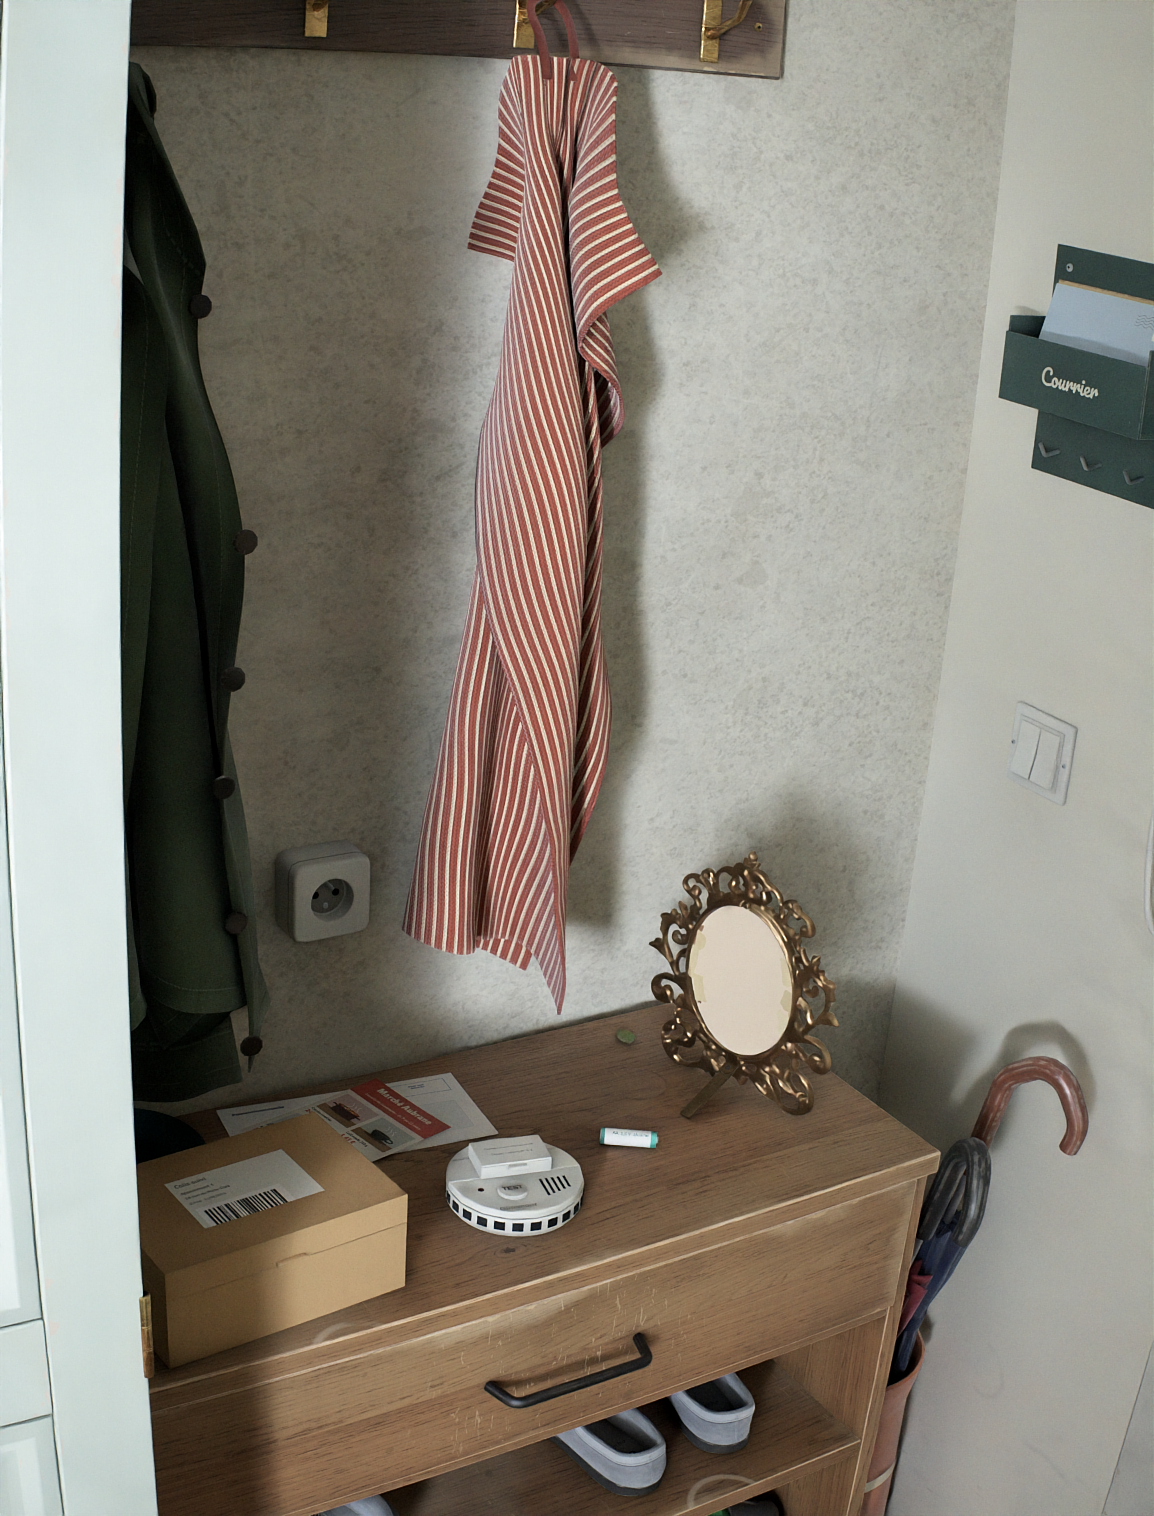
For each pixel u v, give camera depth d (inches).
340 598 61.34
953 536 74.77
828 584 72.14
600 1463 66.55
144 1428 42.84
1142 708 67.82
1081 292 66.82
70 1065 38.51
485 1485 66.50
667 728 70.42
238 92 53.46
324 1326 53.89
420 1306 55.16
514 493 57.33
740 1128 65.81
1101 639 69.11
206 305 51.96
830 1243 63.85
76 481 34.32
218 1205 53.46
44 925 37.11
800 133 64.29
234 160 54.19
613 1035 71.45
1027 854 74.11
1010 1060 76.47
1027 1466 78.24
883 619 74.29
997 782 75.06
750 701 72.10
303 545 59.97
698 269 64.10
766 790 74.13
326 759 63.17
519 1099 66.66
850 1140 65.47
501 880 66.16
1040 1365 76.89
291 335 57.20
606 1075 68.64
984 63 67.42
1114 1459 73.48
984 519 73.55
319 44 53.56
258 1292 52.51
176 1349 51.32
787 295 66.44
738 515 68.72
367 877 63.75
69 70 31.44
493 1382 57.48
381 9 54.14
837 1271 64.63
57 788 36.26
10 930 36.78
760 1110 67.02
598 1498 66.25
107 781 36.78
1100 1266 73.18
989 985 77.02
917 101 66.43
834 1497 71.98
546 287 55.97
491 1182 59.83
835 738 75.13
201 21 51.44
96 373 33.78
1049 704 71.95
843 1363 70.41
